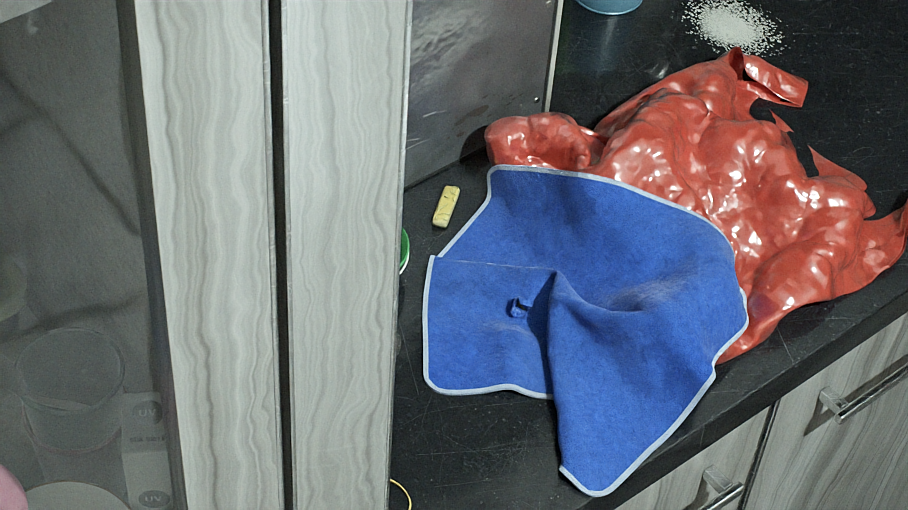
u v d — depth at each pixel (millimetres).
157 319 833
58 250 1109
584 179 1403
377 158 850
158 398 1024
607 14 1658
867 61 1635
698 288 1330
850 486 1762
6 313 1182
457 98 1447
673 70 1609
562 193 1424
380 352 968
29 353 1065
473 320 1384
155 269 802
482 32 1411
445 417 1319
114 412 1061
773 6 1683
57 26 920
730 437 1440
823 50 1642
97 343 1078
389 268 920
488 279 1401
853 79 1616
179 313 824
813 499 1706
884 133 1567
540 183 1444
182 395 869
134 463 1004
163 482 1021
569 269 1406
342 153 829
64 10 900
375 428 1019
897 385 1650
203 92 737
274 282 858
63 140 998
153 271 806
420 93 1410
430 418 1318
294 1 739
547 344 1350
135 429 1008
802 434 1557
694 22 1659
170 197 767
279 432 950
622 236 1382
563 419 1307
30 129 1044
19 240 1180
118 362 1067
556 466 1294
